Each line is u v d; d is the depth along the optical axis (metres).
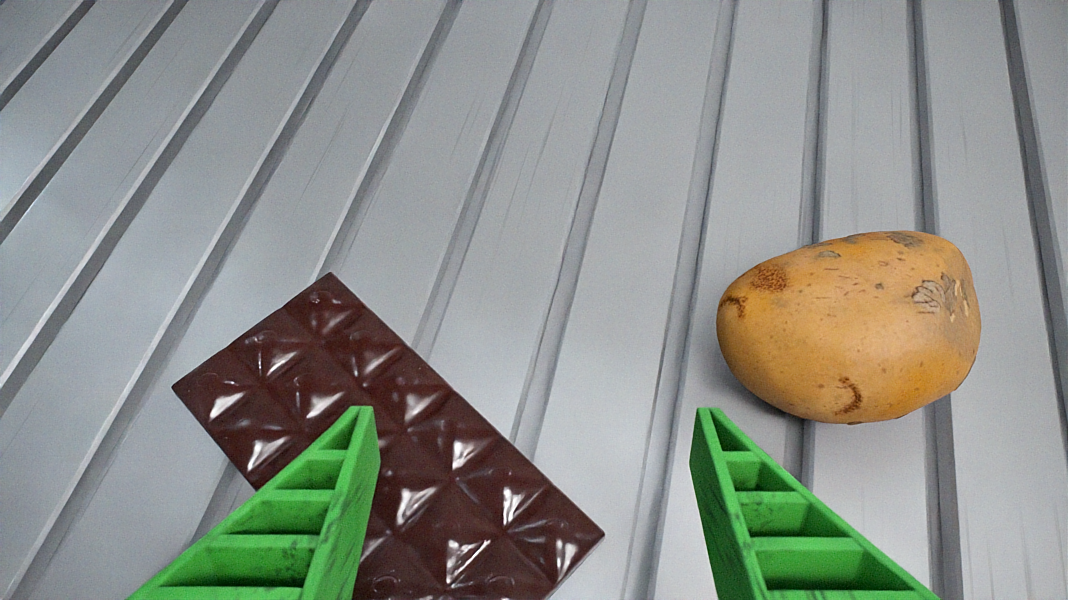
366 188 0.369
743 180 0.359
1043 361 0.306
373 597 0.249
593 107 0.385
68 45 0.413
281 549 0.115
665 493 0.278
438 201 0.352
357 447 0.134
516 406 0.296
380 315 0.319
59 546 0.279
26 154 0.369
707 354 0.308
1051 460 0.283
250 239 0.341
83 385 0.302
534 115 0.383
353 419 0.142
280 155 0.385
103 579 0.261
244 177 0.361
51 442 0.289
